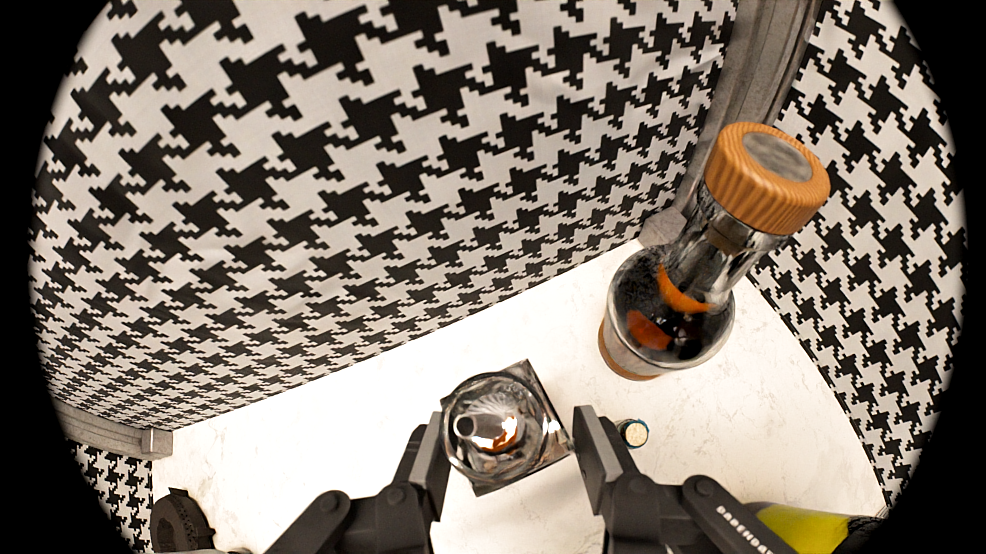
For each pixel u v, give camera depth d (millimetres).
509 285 256
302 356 214
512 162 152
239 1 53
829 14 76
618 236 270
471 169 145
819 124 120
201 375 175
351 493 190
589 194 200
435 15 84
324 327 196
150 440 189
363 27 78
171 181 79
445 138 126
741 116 151
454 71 103
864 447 113
